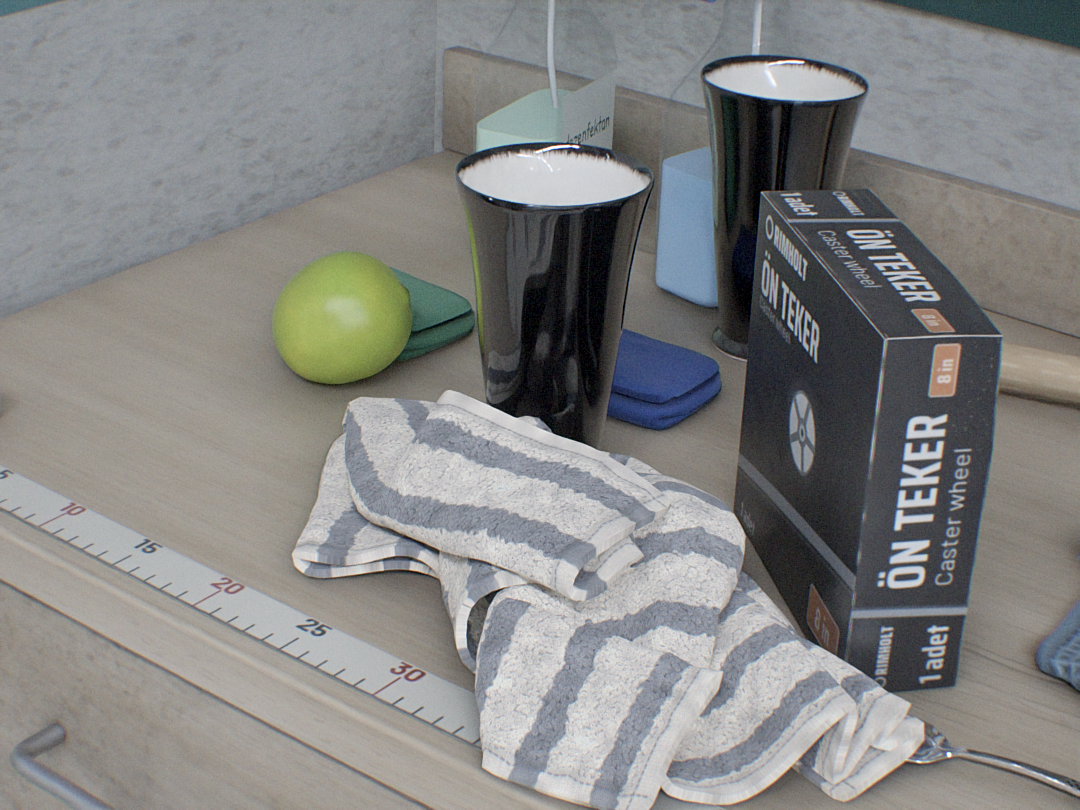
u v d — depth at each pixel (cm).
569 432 92.3
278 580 87.0
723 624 79.3
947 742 76.8
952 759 76.8
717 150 105.1
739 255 106.5
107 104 115.4
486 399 93.7
